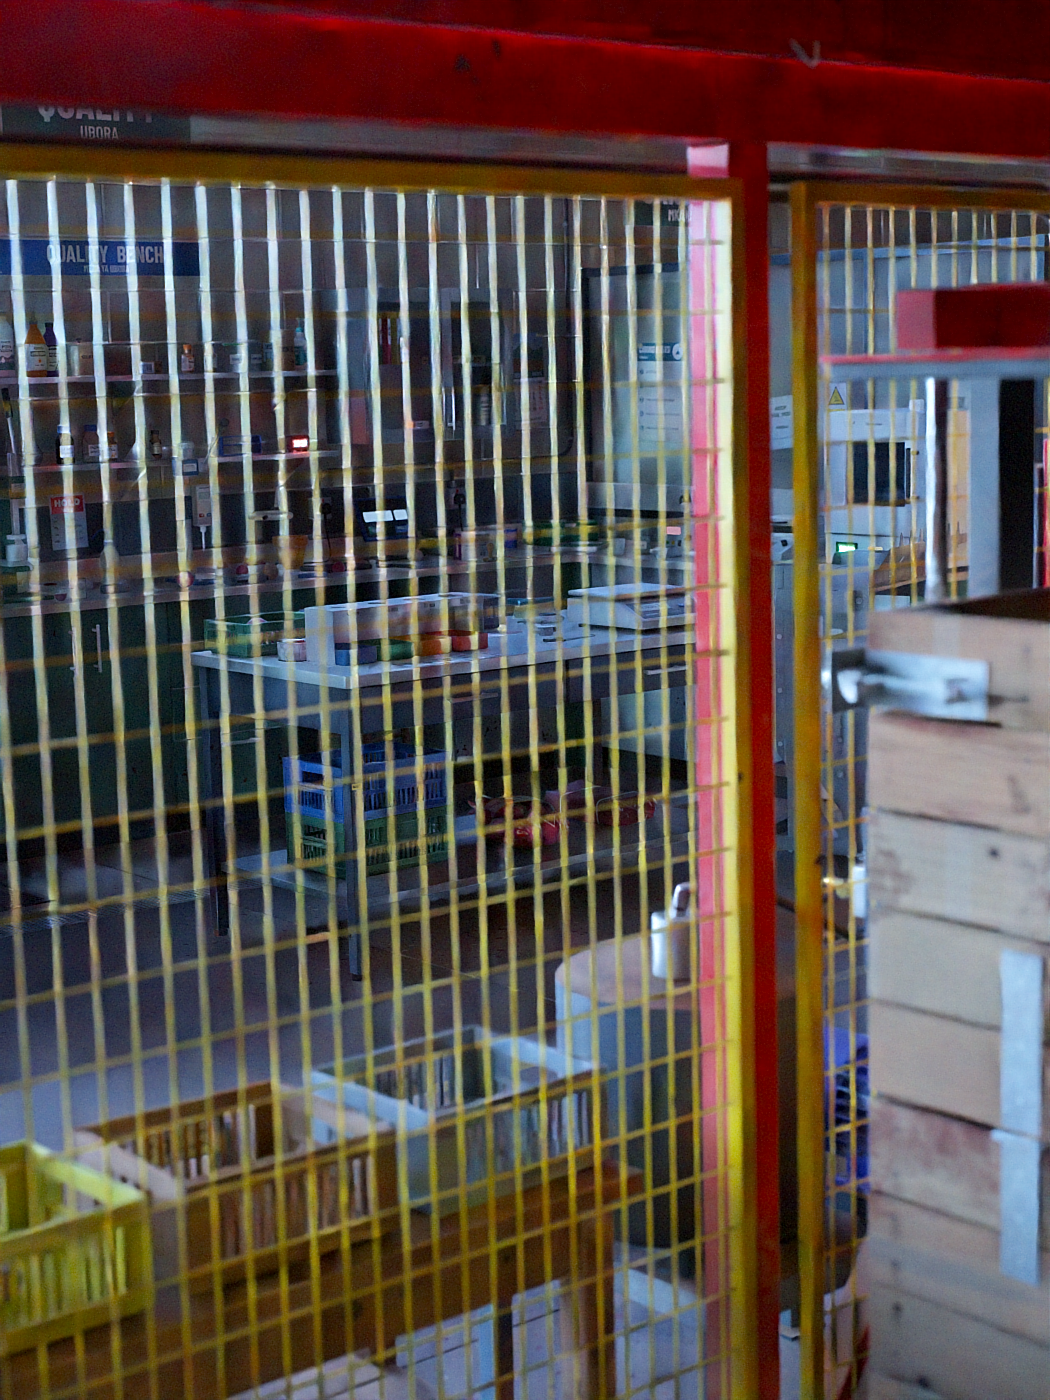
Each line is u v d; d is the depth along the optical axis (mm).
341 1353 2794
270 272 9149
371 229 2338
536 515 10162
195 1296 2670
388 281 9523
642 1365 3882
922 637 2464
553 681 6696
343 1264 2755
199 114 2279
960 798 2448
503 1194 2962
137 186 8730
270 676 6476
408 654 6537
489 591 9226
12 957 6715
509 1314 3565
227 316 2242
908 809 2507
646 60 2598
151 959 6651
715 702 2722
